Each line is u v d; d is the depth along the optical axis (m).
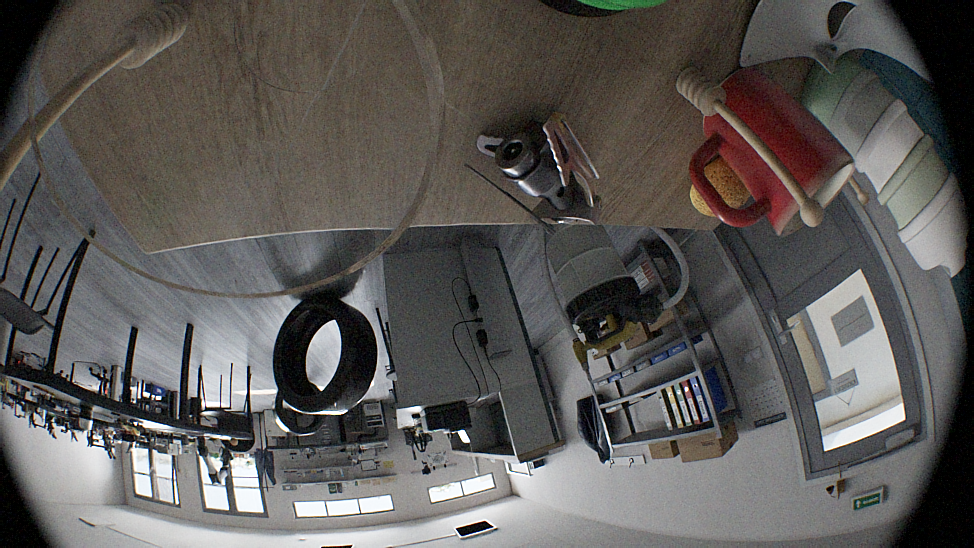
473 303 1.294
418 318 1.283
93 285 0.799
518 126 0.142
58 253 0.499
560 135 0.122
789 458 0.950
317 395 1.295
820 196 0.106
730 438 1.316
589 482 3.063
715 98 0.106
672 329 2.071
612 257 0.950
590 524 2.798
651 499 2.089
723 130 0.130
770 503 0.966
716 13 0.079
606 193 0.207
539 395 1.223
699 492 1.599
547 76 0.118
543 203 0.176
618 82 0.123
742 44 0.093
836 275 0.806
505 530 3.437
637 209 0.235
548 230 0.174
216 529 3.072
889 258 0.449
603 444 2.631
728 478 1.378
